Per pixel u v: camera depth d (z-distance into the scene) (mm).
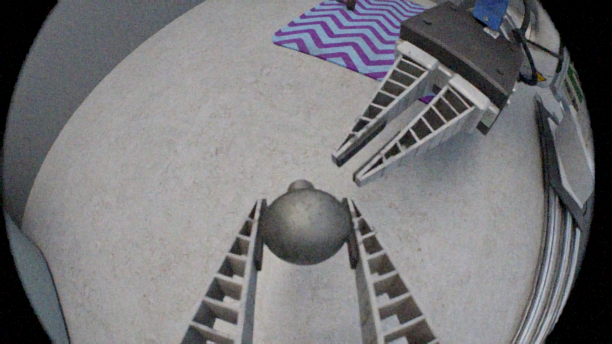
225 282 75
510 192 198
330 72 278
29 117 175
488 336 133
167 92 277
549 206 173
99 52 280
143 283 172
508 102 108
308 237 80
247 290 70
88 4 185
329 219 82
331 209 83
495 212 190
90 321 144
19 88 109
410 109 250
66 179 225
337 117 245
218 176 219
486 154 221
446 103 108
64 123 274
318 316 163
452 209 196
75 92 272
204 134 241
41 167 241
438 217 193
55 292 143
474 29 116
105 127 260
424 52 120
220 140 237
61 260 173
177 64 305
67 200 210
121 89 295
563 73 219
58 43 173
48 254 173
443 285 166
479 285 160
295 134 237
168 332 153
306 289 173
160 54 326
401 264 177
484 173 211
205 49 317
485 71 99
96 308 154
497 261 167
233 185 214
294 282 176
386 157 113
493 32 114
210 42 326
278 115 248
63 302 146
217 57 304
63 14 137
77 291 158
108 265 178
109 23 262
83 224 196
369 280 72
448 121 114
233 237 89
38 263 132
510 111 255
